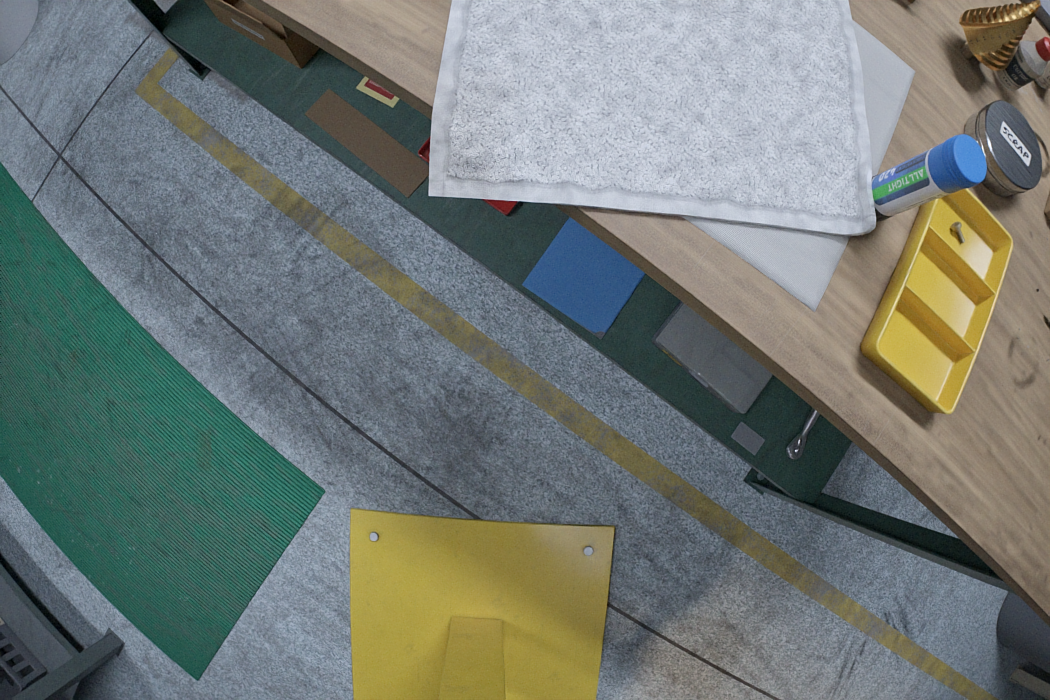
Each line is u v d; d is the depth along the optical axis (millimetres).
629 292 979
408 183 969
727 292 314
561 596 1147
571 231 979
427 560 1136
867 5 336
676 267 313
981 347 324
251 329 1155
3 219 1116
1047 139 342
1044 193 338
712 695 1162
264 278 1163
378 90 975
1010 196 334
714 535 1186
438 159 313
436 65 313
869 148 314
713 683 1164
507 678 1128
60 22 1163
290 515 1130
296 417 1150
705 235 315
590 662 1141
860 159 314
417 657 1120
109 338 1124
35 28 1156
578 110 311
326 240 1175
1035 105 344
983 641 1213
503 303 1190
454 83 308
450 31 310
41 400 1100
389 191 969
